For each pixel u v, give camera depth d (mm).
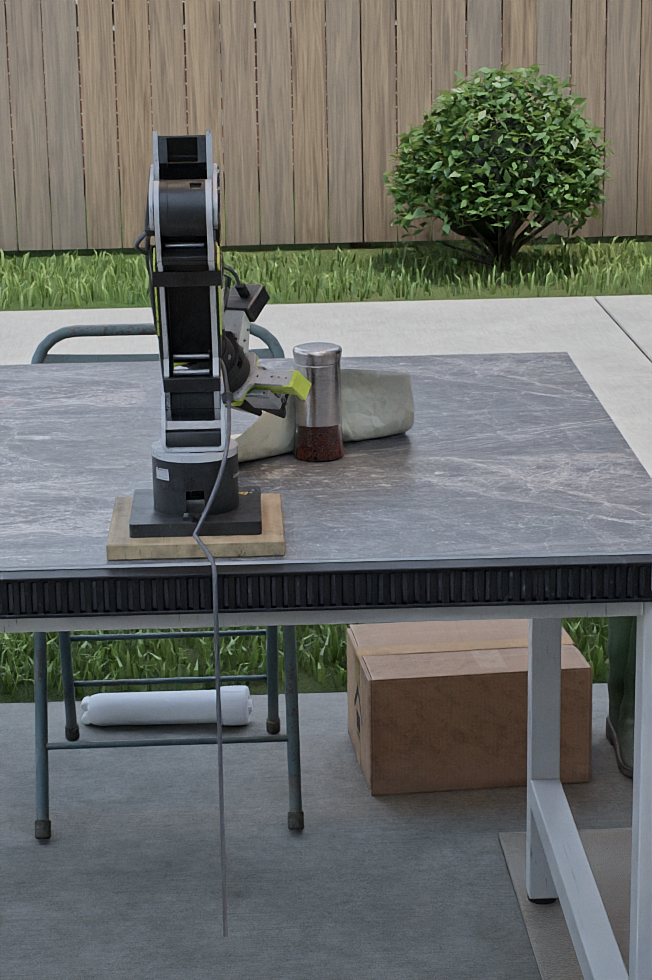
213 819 3937
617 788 4040
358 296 8611
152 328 4016
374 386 2838
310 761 4183
